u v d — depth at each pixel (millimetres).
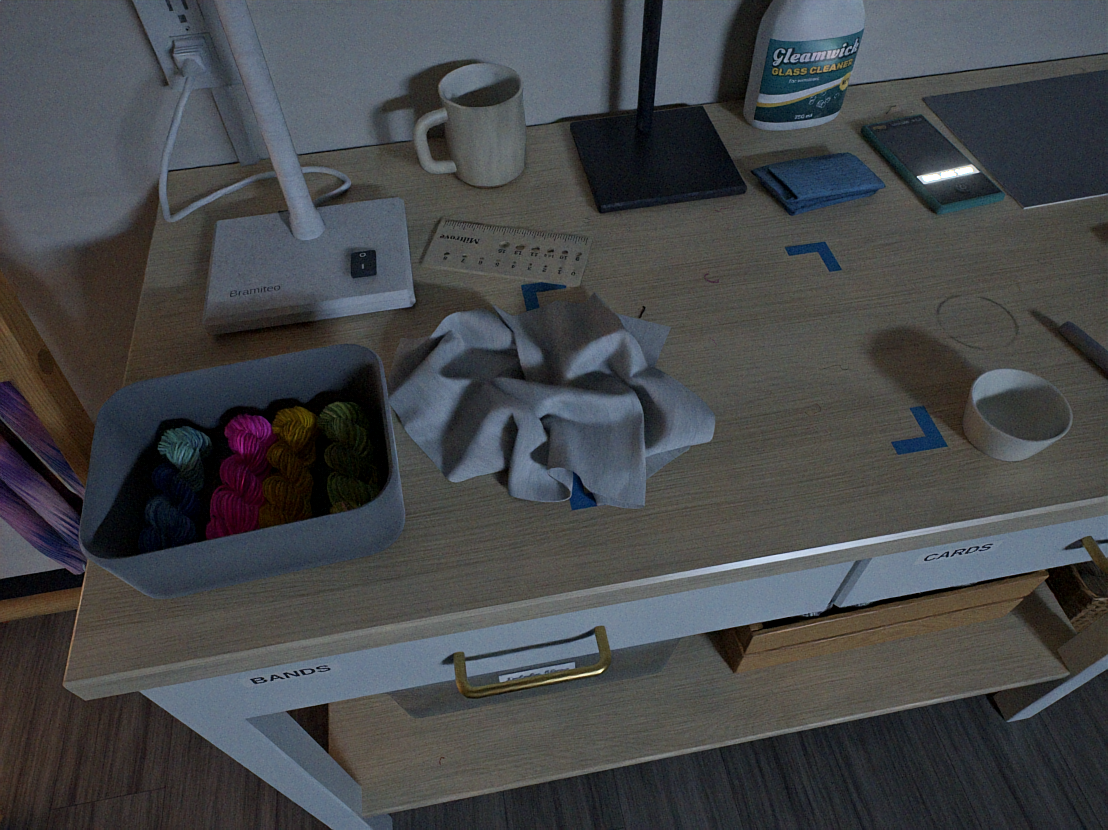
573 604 532
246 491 540
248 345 667
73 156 796
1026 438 582
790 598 625
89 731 1315
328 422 573
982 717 1292
